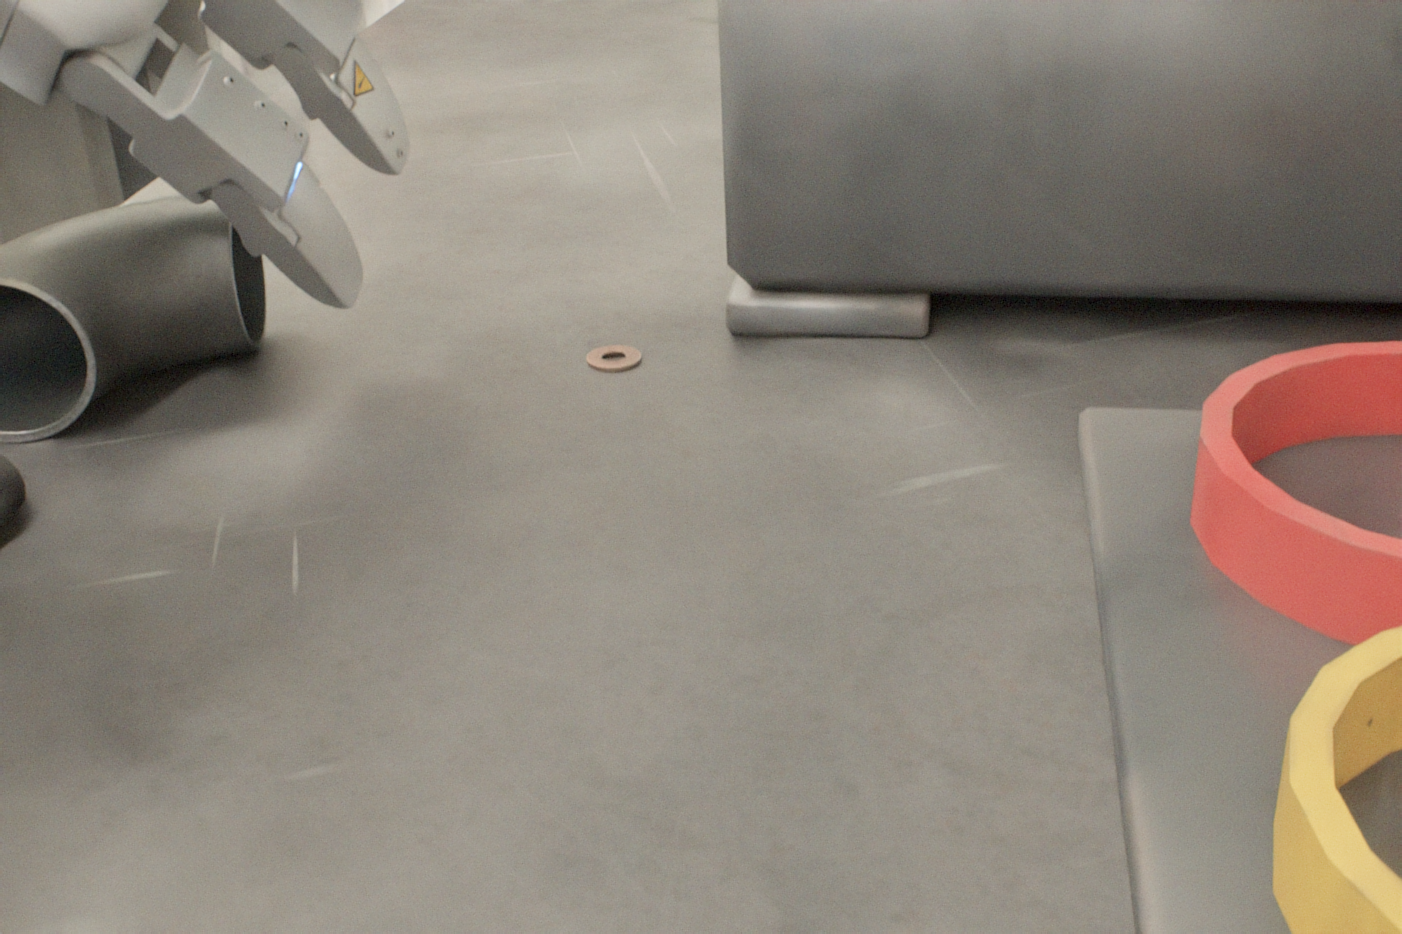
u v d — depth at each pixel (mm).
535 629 356
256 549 391
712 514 398
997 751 313
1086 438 407
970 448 424
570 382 468
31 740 327
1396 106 435
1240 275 462
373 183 636
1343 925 237
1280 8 427
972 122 452
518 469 422
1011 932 271
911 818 297
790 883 283
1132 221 459
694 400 455
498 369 477
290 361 488
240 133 427
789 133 461
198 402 465
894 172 462
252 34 463
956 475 411
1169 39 435
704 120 697
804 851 290
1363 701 279
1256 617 333
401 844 296
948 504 398
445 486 415
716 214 590
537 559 382
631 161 650
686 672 340
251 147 428
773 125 460
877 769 310
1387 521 364
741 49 453
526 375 473
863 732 320
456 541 391
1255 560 336
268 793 310
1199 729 301
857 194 466
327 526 399
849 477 412
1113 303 505
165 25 1609
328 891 285
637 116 706
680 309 513
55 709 336
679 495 407
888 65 448
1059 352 474
